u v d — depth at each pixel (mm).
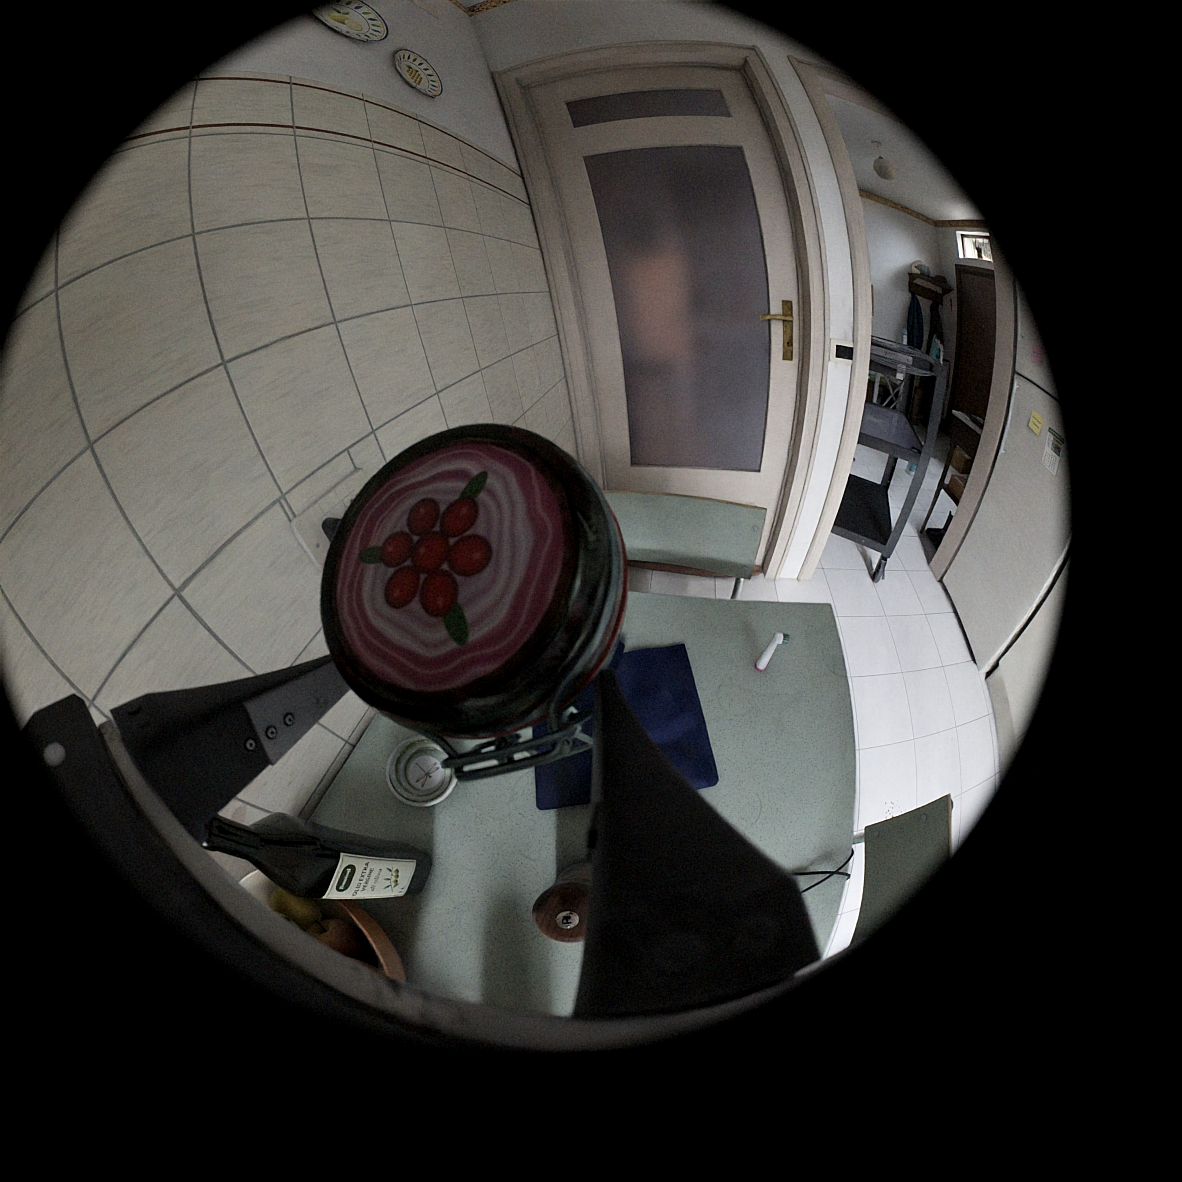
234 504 238
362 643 68
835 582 1087
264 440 263
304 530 308
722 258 731
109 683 95
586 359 1092
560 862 210
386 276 370
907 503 757
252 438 250
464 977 88
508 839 240
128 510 136
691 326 920
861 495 1208
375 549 80
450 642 62
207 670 197
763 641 362
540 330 885
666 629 429
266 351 245
